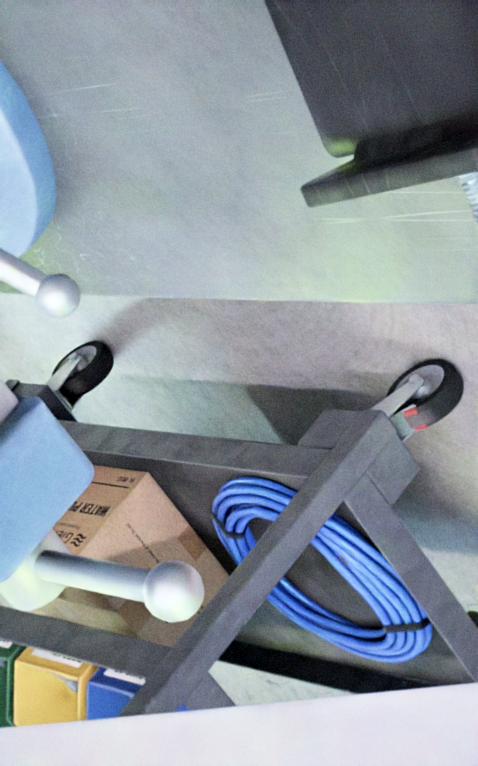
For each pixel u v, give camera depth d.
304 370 2.875
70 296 0.730
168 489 2.928
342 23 0.541
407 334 2.633
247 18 0.645
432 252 0.678
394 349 2.681
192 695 2.372
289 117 0.671
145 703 2.335
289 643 3.076
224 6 0.648
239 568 2.438
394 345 2.674
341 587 2.809
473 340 2.547
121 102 0.729
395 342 2.666
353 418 2.558
